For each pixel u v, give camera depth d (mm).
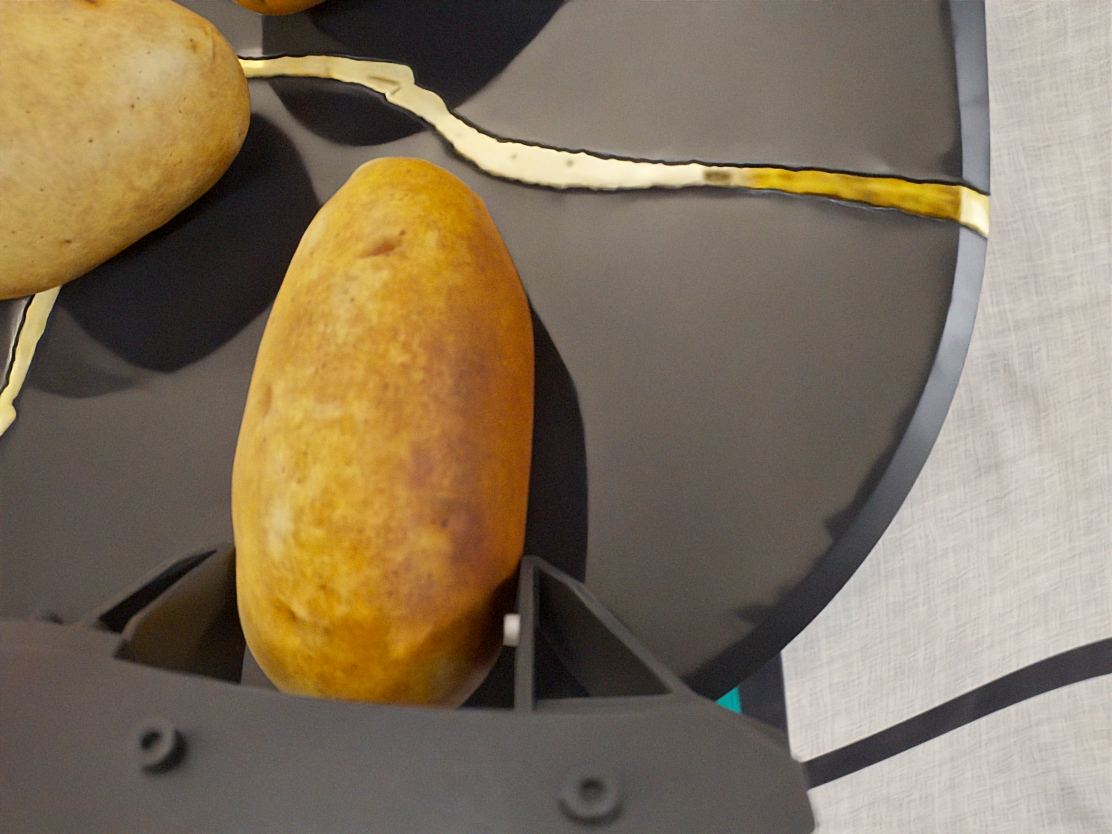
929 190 129
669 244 155
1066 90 173
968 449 186
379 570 90
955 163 125
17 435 150
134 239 144
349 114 167
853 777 198
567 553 151
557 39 157
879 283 136
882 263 135
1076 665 196
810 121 141
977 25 120
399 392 96
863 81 133
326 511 90
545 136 162
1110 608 194
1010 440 186
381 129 167
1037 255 179
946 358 129
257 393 103
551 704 82
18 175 106
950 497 187
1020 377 183
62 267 130
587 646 104
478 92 163
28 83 101
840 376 139
